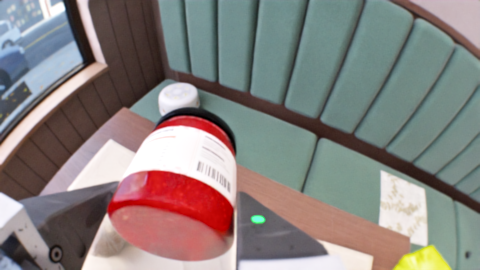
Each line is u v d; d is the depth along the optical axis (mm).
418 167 627
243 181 296
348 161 684
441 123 457
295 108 763
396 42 405
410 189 604
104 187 82
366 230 247
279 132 757
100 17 682
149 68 1171
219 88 983
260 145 709
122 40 877
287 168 652
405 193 593
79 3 587
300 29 547
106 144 318
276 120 800
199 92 890
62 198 59
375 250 224
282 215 264
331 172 649
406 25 356
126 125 354
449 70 348
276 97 770
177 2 638
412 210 544
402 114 535
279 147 709
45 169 674
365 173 651
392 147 645
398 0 349
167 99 732
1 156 413
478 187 466
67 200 58
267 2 514
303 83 666
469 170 459
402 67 442
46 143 655
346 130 710
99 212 75
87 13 617
